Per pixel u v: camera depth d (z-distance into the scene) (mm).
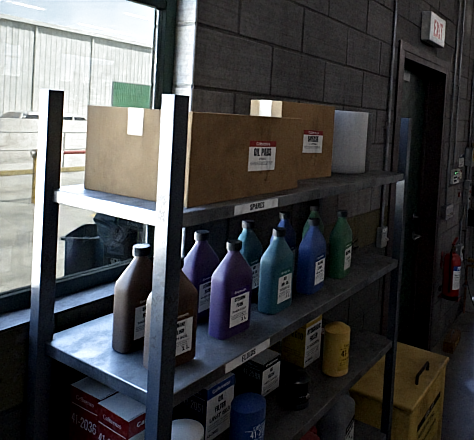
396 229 1952
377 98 2729
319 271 1527
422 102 3857
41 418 1100
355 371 1695
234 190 1101
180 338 1024
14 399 1094
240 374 1584
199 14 1506
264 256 1338
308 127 1552
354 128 1803
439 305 4155
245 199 1112
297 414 1428
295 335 1712
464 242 4682
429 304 3879
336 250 1658
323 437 1719
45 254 1083
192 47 1502
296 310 1369
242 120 1108
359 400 2239
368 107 2635
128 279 1070
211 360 1062
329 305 1461
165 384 898
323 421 1719
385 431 1970
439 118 3849
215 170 1038
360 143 1824
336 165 1802
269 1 1809
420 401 2190
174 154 879
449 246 4312
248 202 1088
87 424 1136
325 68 2207
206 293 1264
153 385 894
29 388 1094
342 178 1639
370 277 1719
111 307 1301
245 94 1730
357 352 1836
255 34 1751
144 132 1029
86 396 1138
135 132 1040
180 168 894
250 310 1231
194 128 974
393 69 2838
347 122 1795
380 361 2509
